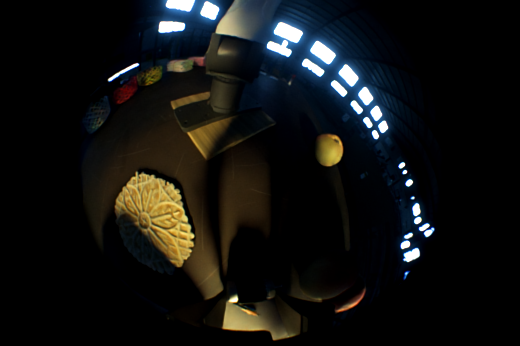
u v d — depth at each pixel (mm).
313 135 318
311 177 202
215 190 122
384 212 555
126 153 78
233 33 61
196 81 261
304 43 8147
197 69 342
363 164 1113
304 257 105
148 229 55
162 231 65
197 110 160
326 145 195
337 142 201
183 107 151
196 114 154
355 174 1217
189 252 67
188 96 189
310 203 165
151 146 108
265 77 595
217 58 88
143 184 77
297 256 104
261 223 120
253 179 152
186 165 122
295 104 439
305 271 75
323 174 225
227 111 180
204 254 74
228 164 150
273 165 181
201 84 257
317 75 9660
